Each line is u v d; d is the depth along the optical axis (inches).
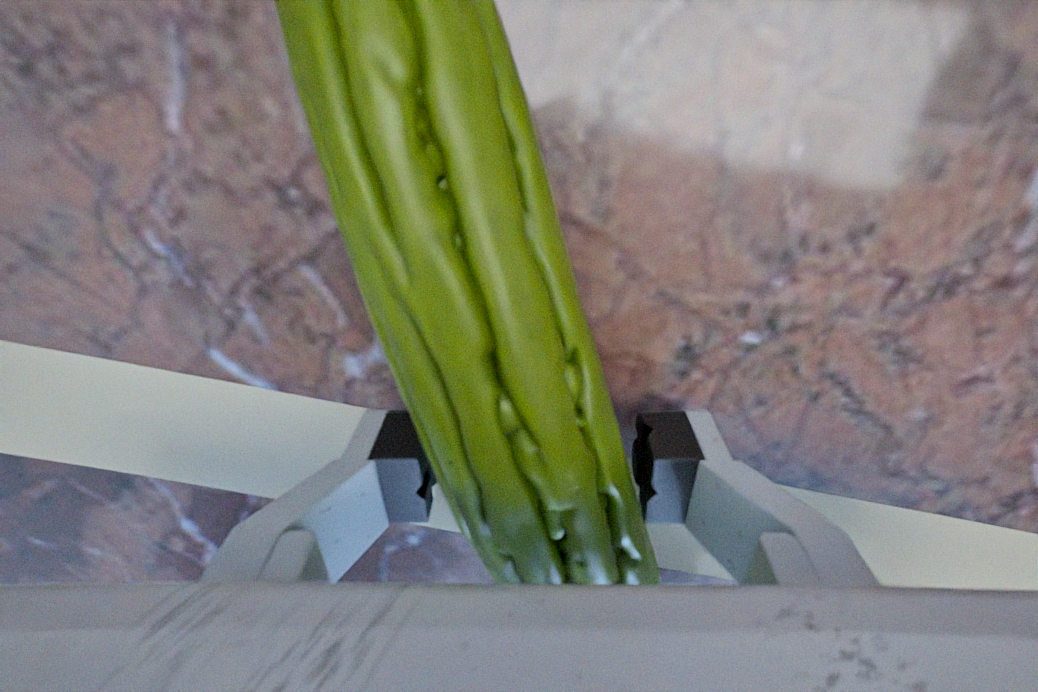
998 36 3.39
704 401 4.51
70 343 4.50
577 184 3.83
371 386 4.57
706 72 3.51
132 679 1.98
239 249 4.12
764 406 4.51
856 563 2.74
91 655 2.06
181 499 5.15
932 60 3.45
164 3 3.47
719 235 3.94
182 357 4.52
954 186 3.75
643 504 3.93
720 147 3.70
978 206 3.80
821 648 2.06
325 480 3.36
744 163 3.73
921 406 4.46
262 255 4.13
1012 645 2.08
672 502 3.77
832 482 4.80
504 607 2.24
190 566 5.51
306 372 4.53
